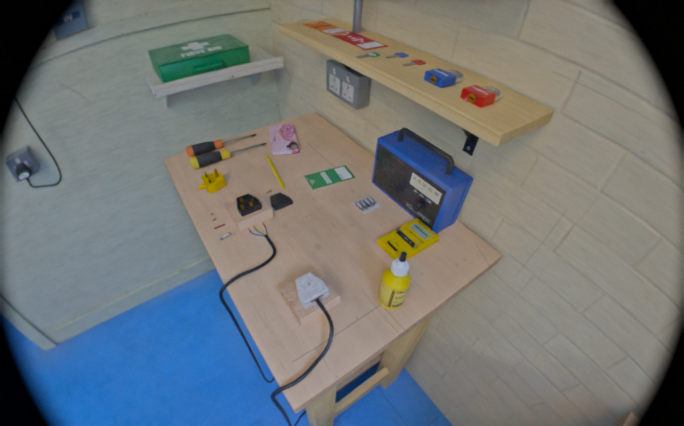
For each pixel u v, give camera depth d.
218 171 0.784
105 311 1.370
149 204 1.204
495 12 0.447
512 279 0.650
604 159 0.410
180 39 0.909
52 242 1.033
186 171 0.780
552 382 0.657
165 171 1.162
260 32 1.045
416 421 1.184
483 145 0.578
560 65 0.406
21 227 0.921
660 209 0.365
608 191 0.422
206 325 1.428
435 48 0.570
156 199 1.210
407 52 0.582
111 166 1.021
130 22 0.786
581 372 0.579
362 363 0.479
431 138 0.679
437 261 0.612
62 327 1.261
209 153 0.787
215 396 1.215
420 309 0.538
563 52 0.394
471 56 0.518
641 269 0.417
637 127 0.354
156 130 1.045
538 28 0.407
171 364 1.291
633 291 0.438
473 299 0.782
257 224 0.662
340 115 0.937
